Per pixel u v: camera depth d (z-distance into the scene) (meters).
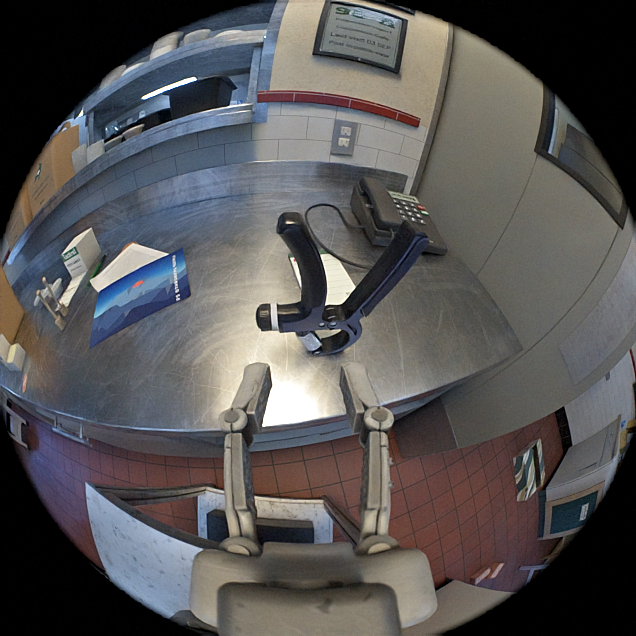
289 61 0.201
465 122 0.287
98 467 0.532
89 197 0.276
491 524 0.573
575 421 0.726
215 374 0.206
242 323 0.248
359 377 0.098
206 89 0.182
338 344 0.230
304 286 0.149
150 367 0.195
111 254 0.319
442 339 0.269
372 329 0.265
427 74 0.214
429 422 0.715
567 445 0.729
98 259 0.307
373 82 0.276
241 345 0.230
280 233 0.109
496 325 0.305
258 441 0.506
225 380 0.204
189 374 0.200
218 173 0.428
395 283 0.158
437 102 0.306
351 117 0.383
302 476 0.844
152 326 0.227
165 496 0.358
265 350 0.231
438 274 0.364
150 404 0.170
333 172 0.506
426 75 0.219
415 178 0.568
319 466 0.883
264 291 0.283
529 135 0.130
